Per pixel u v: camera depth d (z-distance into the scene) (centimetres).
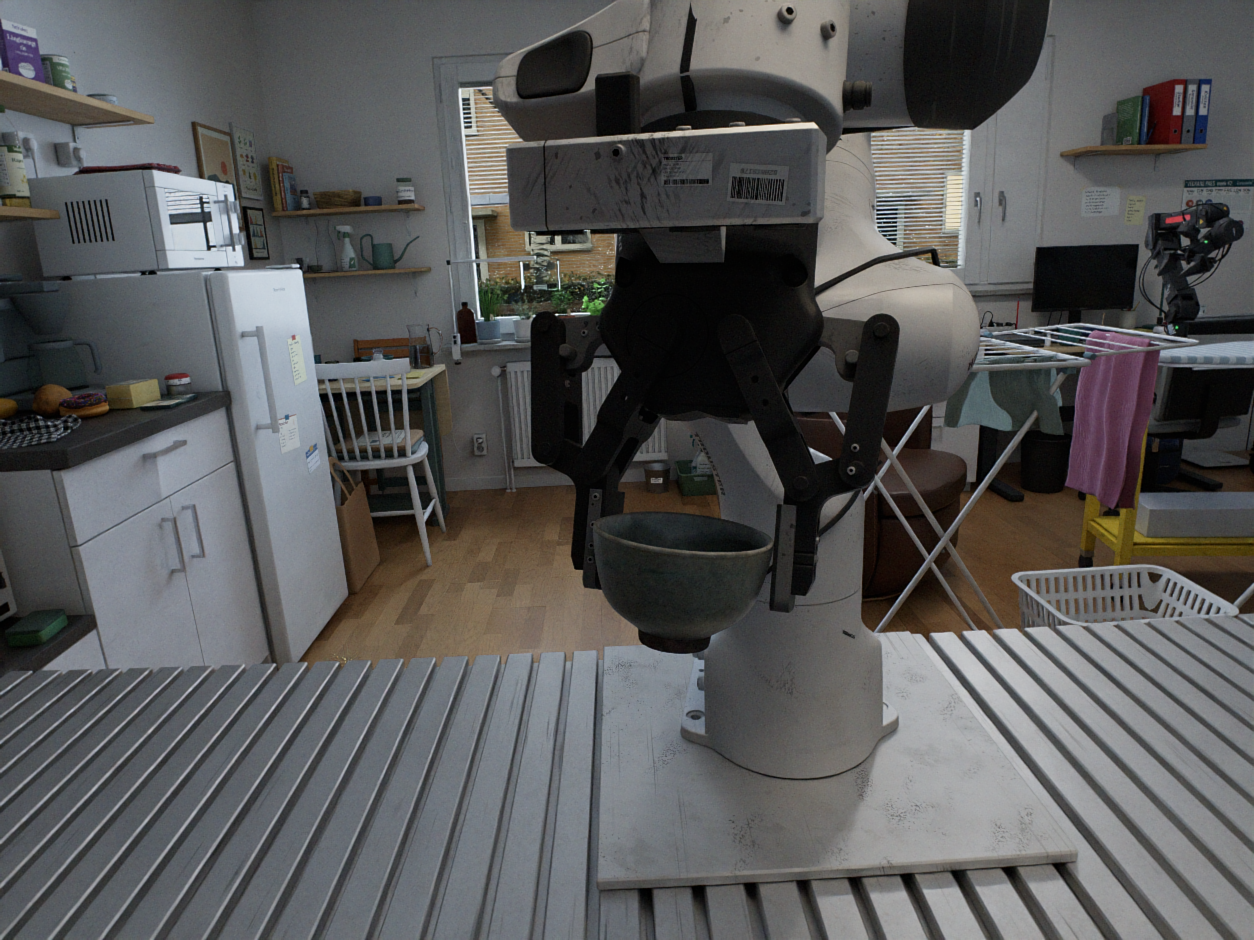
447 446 424.8
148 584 173.3
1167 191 398.0
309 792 62.8
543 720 71.6
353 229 394.7
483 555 332.5
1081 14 375.4
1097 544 310.8
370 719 73.0
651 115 28.3
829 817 56.0
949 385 52.7
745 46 25.3
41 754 68.9
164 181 204.9
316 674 81.6
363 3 367.9
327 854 55.9
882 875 51.6
